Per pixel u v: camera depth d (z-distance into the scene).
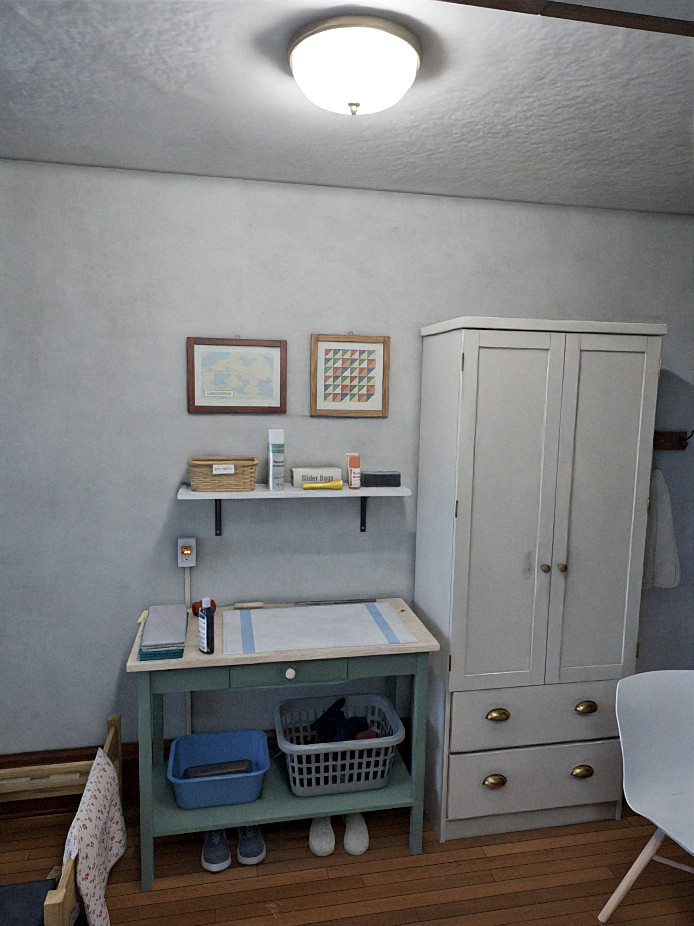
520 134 1.952
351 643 2.232
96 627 2.531
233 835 2.460
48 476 2.423
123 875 2.254
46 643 2.500
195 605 2.463
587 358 2.291
